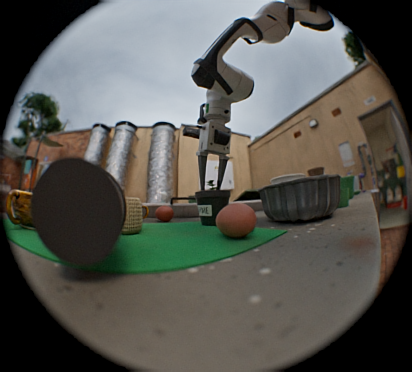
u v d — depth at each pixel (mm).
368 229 56
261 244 144
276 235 167
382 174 1103
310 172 706
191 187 3536
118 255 96
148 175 2825
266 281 63
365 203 168
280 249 116
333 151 1572
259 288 57
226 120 356
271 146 3369
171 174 3032
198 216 594
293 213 218
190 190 3509
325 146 1744
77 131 2778
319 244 94
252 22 110
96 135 2519
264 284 60
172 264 98
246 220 164
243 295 53
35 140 1685
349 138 1176
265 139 3605
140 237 181
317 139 1916
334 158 1564
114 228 62
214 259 111
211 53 185
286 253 102
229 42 164
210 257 117
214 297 54
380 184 1081
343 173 1379
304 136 2245
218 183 389
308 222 208
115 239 60
